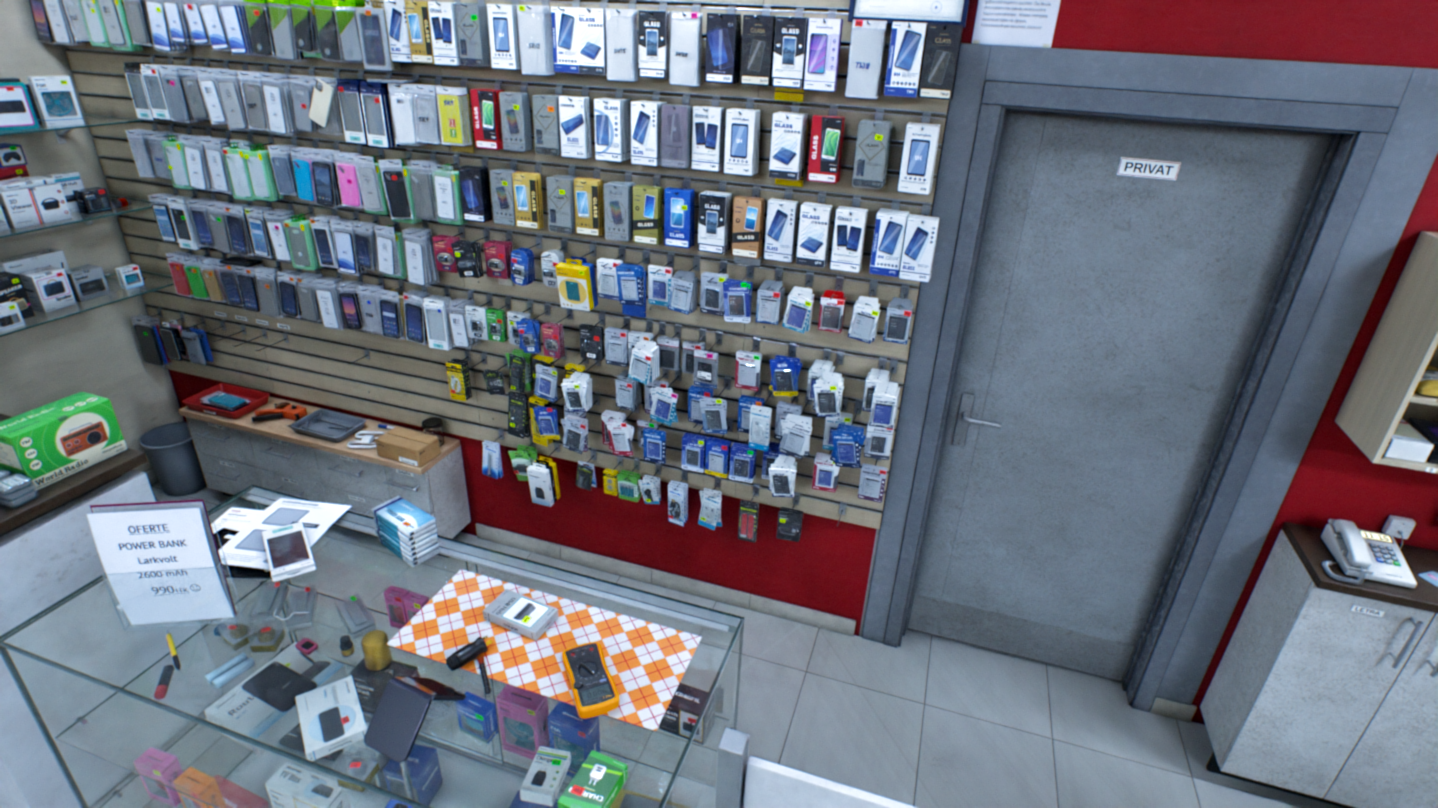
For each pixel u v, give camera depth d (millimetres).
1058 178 2228
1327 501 2263
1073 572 2738
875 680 2840
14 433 1955
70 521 2048
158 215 3172
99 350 3421
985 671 2903
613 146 2408
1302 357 2120
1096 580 2722
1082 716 2724
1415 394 1876
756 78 2190
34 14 2941
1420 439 1935
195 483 3702
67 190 3017
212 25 2697
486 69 2532
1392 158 1874
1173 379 2356
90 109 3173
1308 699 2245
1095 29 1967
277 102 2744
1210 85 1932
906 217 2212
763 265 2521
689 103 2364
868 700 2753
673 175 2477
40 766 2079
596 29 2265
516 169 2650
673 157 2350
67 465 2074
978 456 2670
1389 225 1932
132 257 3465
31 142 3037
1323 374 2120
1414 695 2137
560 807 1279
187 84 2846
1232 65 1900
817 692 2777
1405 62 1797
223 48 2729
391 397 3301
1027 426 2569
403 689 1411
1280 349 2125
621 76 2300
